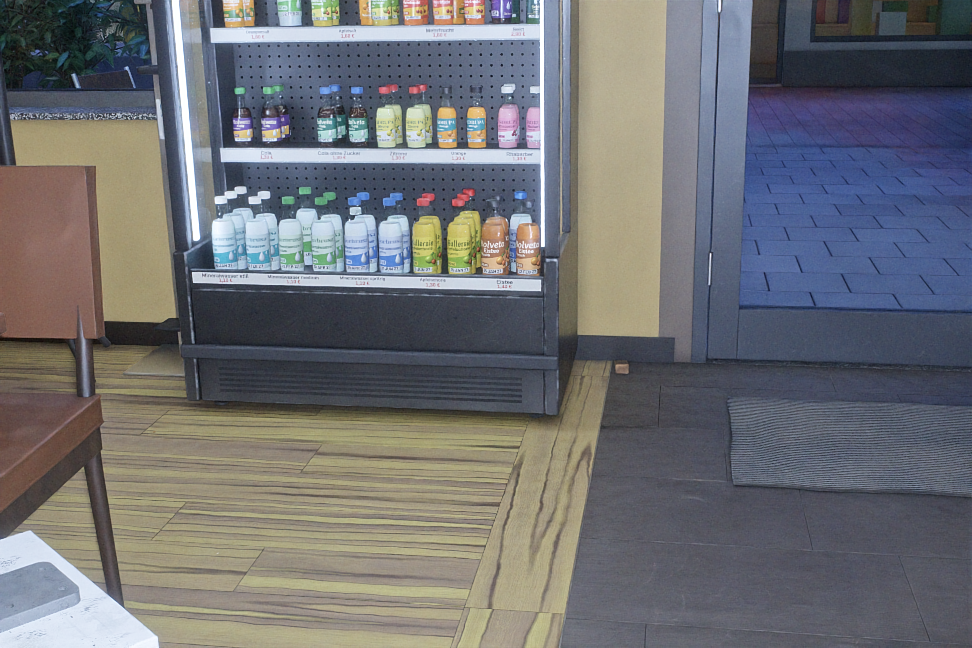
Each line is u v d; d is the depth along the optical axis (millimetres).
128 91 3860
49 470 1912
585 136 3501
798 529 2545
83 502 2742
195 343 3255
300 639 2155
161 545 2525
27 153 3796
